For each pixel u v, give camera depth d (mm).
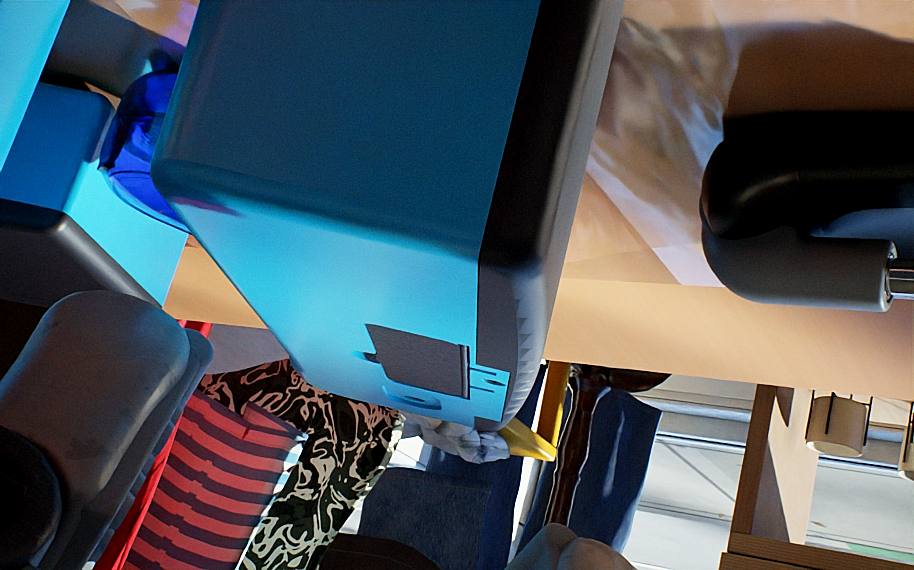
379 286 115
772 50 189
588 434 2287
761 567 2078
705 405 2737
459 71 100
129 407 93
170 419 101
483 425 197
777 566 2067
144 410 95
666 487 4702
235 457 1213
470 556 1768
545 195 99
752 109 207
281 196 98
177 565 1194
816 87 196
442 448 1818
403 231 98
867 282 205
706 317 308
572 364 2266
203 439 1233
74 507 87
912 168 192
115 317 99
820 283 209
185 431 1258
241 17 102
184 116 100
